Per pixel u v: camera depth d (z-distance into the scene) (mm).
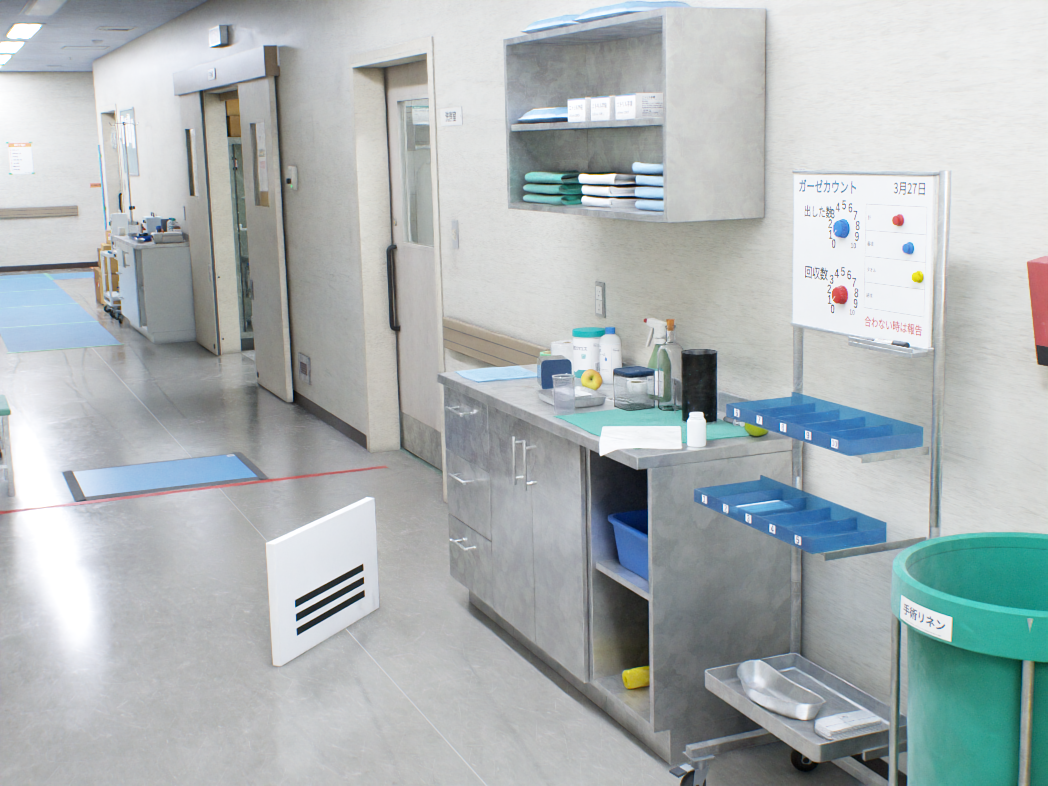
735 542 3678
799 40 3572
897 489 3374
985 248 3017
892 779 2724
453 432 4839
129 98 14650
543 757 3773
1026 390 2944
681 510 3597
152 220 12961
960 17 3024
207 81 10256
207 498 6648
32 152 19393
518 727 3969
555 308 5130
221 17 10036
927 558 2735
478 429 4608
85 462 7485
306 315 8588
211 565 5582
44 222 19595
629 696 3864
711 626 3690
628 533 3796
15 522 6314
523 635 4600
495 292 5663
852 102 3395
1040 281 2781
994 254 2994
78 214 19755
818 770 3658
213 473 7126
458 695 4208
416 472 7058
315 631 4650
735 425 3856
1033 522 2963
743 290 3928
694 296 4184
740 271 3933
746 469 3656
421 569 5455
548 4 4939
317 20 7719
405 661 4494
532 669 4398
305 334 8657
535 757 3774
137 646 4699
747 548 3696
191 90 10874
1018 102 2889
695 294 4177
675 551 3609
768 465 3681
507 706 4117
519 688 4249
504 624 4753
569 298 5008
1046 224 2848
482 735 3922
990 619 2364
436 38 6015
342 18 7276
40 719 4122
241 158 11906
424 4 6112
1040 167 2849
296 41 8177
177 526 6171
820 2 3476
